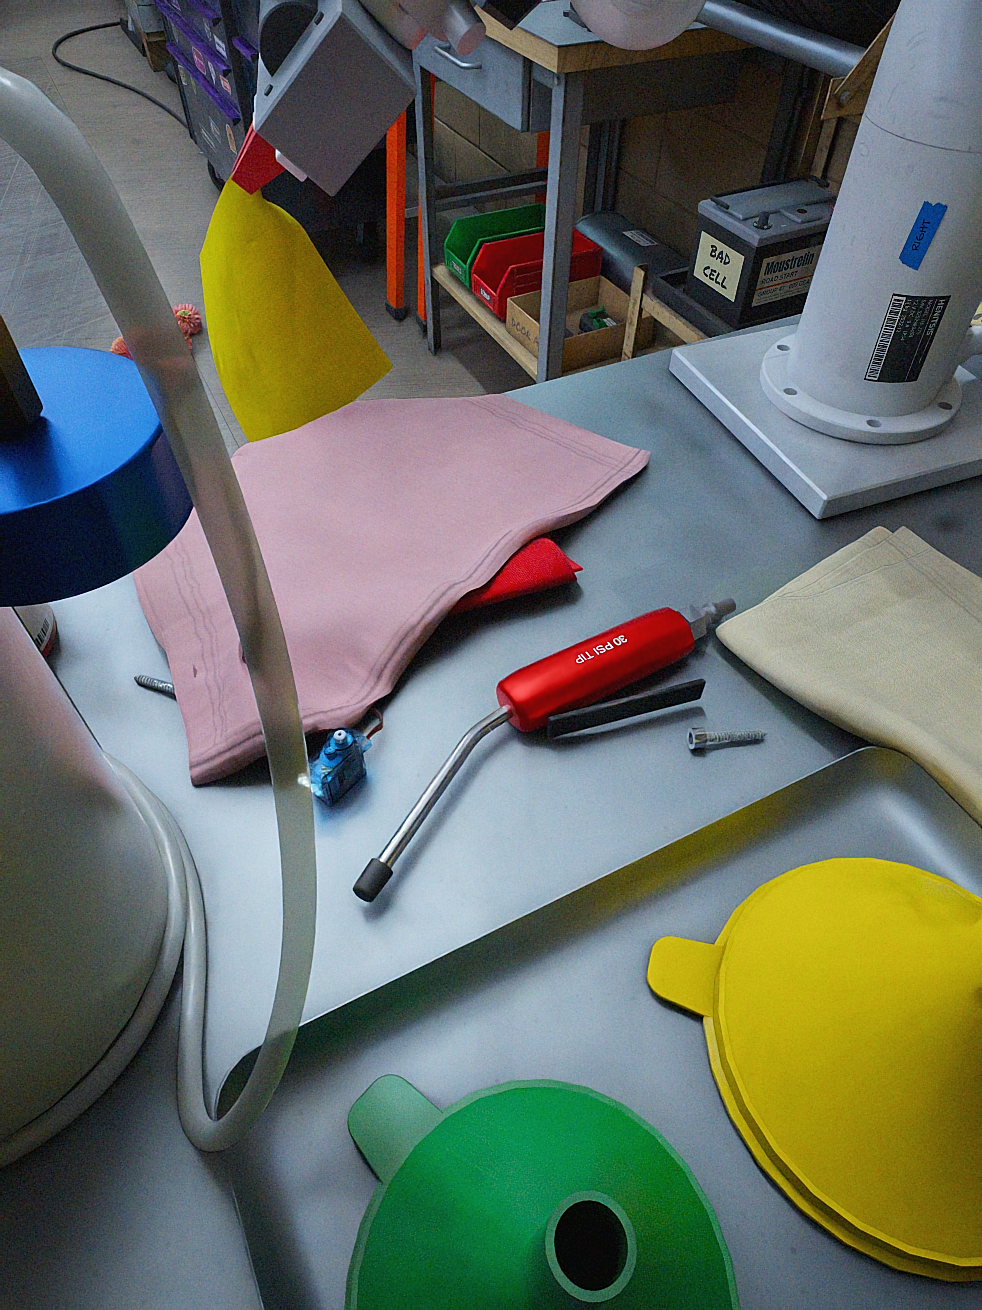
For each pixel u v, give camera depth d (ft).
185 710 1.223
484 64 5.059
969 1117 0.764
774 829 1.130
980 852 1.080
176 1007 0.974
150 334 0.373
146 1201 0.848
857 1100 0.804
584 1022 0.967
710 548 1.521
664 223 6.874
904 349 1.539
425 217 6.708
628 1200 0.730
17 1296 0.796
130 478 0.462
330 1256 0.817
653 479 1.654
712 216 4.758
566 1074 0.930
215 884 1.075
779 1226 0.840
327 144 1.396
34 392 0.473
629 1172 0.767
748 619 1.328
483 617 1.397
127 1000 0.910
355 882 1.025
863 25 3.120
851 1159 0.805
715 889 1.078
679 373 1.874
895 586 1.415
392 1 1.342
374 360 1.906
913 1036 0.778
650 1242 0.709
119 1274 0.808
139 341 0.374
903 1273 0.817
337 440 1.681
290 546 1.414
